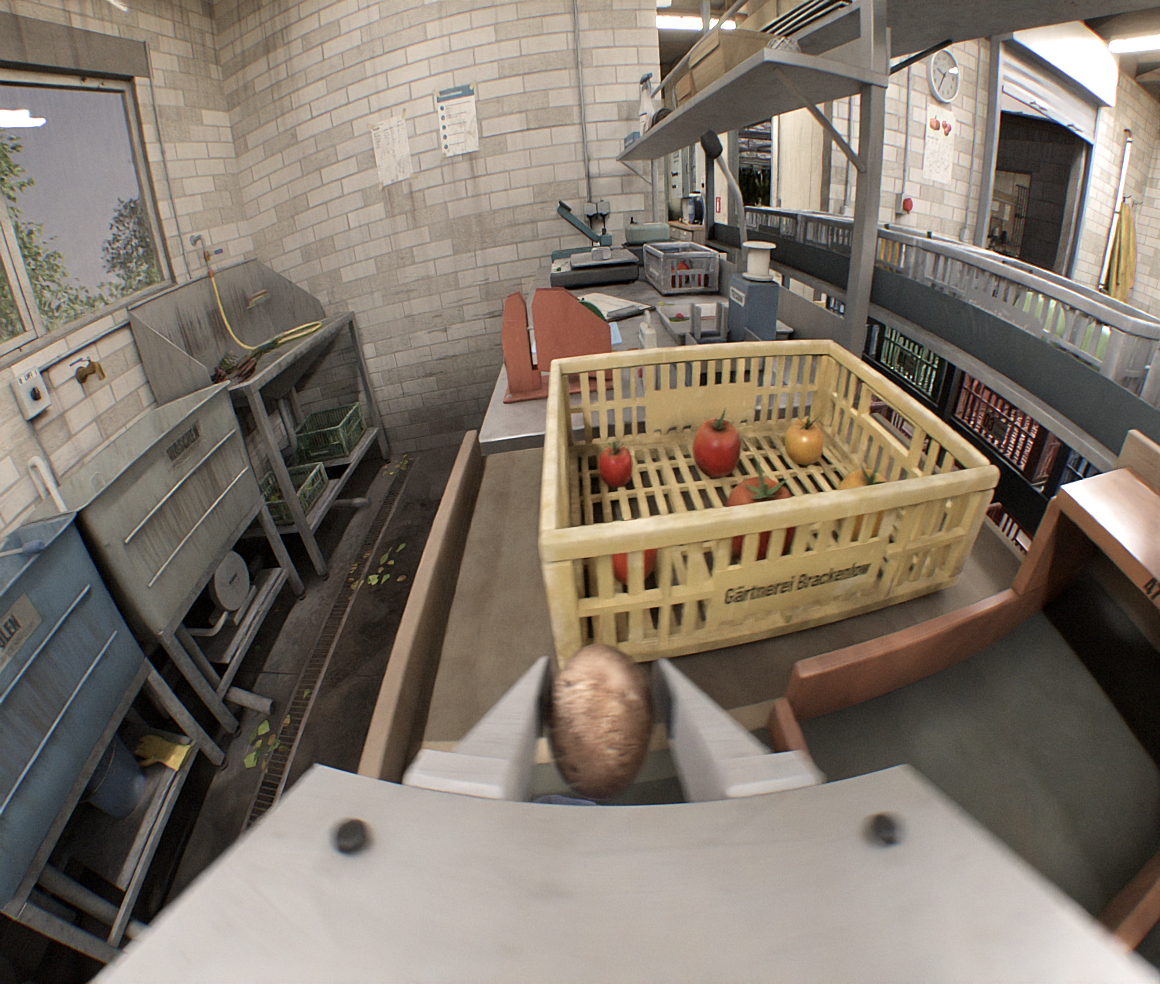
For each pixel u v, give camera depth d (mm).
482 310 2275
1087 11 201
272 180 1770
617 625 332
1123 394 225
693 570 277
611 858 53
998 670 234
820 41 643
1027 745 187
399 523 2059
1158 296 1739
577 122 1845
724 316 698
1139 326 218
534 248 2138
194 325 1469
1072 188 1830
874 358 1188
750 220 1257
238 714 1200
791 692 238
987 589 307
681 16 2356
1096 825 125
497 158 1903
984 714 217
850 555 283
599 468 474
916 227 2088
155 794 761
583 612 280
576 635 287
